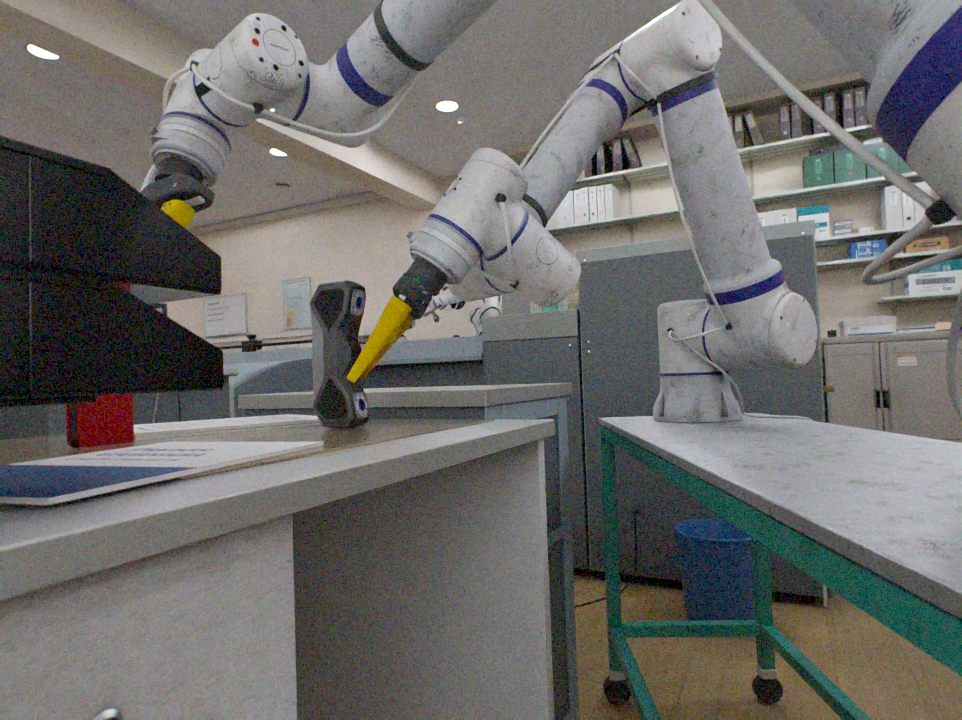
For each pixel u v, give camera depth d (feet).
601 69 4.051
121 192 1.124
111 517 1.085
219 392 5.842
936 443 2.872
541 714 2.984
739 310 4.029
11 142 0.960
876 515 1.552
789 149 17.701
